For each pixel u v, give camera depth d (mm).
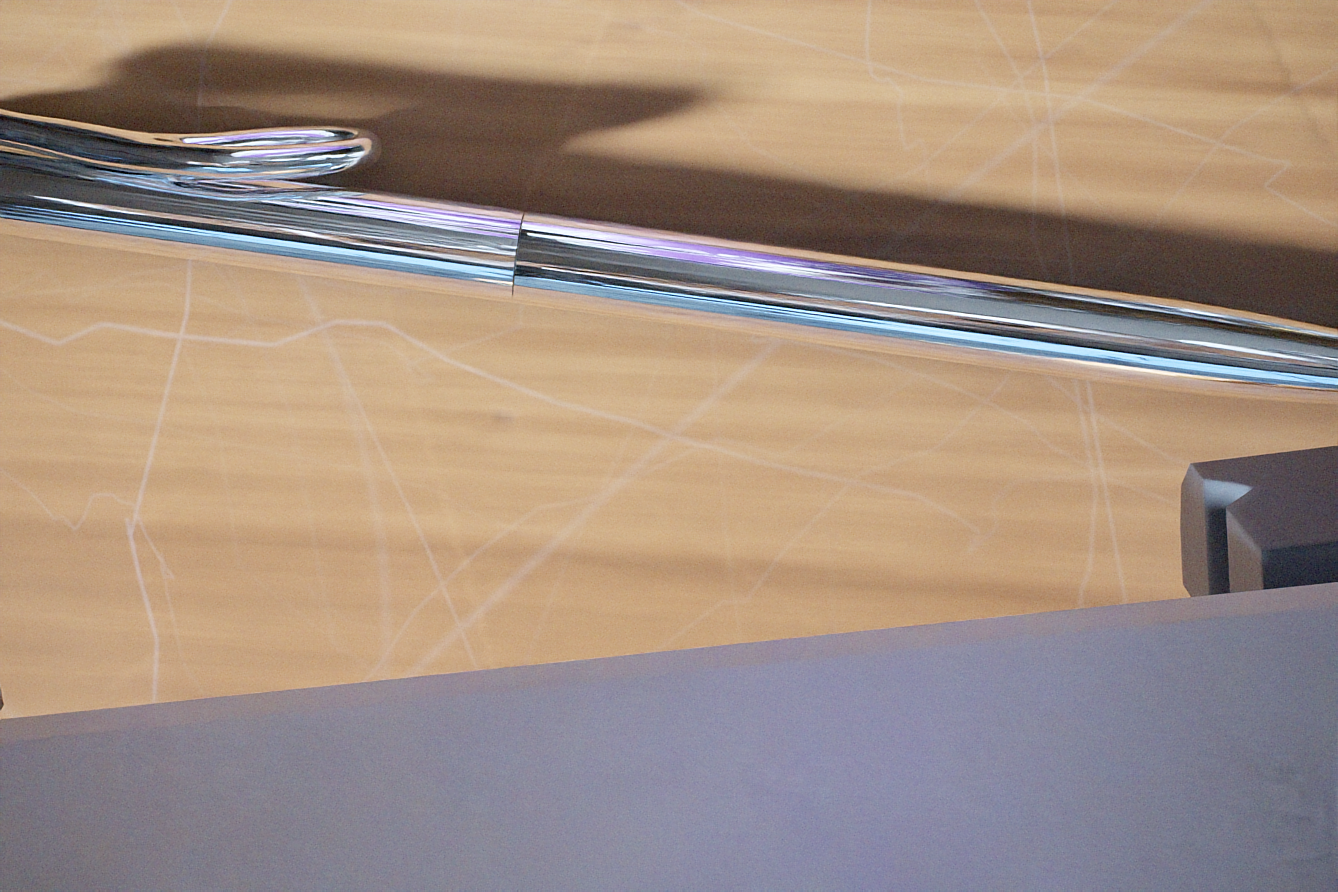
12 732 81
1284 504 123
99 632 247
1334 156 249
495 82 251
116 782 75
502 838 69
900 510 247
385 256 243
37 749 78
